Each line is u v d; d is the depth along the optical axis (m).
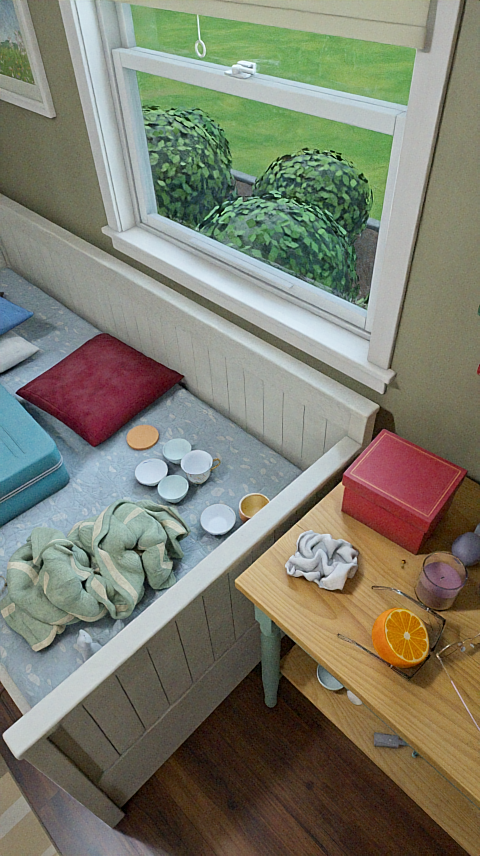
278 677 1.489
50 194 2.047
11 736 0.939
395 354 1.246
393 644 0.944
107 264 1.826
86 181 1.810
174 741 1.518
